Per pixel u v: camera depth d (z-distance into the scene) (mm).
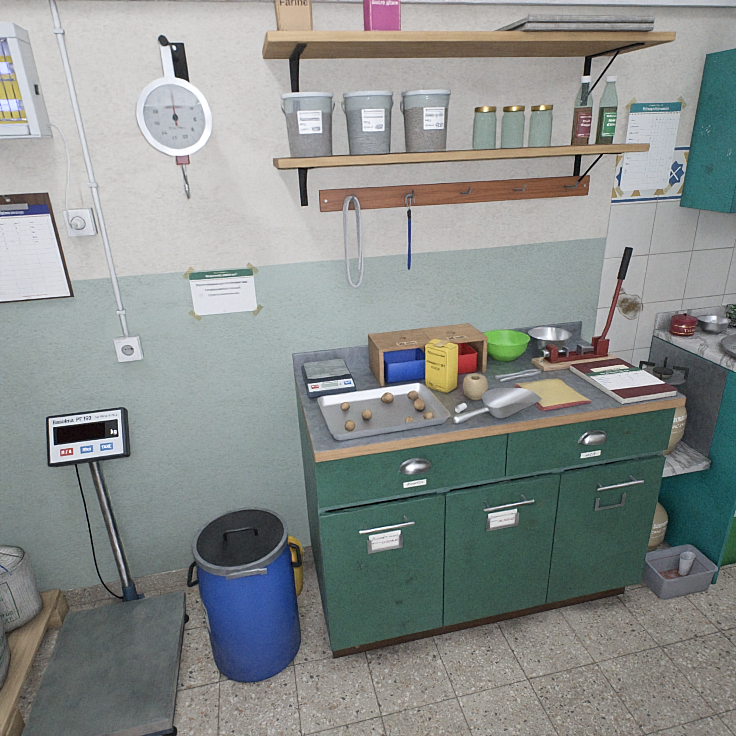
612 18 1497
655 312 2279
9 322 1736
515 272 2072
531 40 1491
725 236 2217
